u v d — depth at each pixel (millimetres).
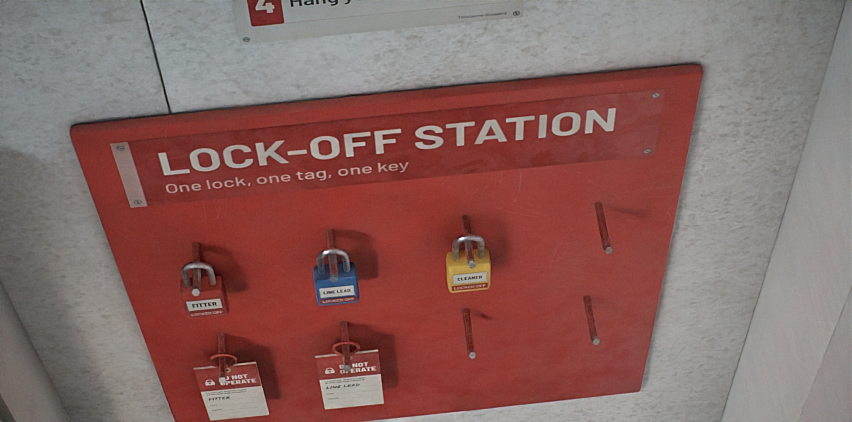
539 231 1360
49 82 1143
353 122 1200
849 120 1185
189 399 1558
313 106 1185
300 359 1510
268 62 1151
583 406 1696
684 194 1360
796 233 1373
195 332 1446
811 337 1355
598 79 1193
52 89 1150
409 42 1149
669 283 1489
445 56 1167
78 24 1093
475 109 1202
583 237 1376
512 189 1301
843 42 1179
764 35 1184
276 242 1332
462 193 1298
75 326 1442
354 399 1534
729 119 1272
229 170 1236
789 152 1322
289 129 1199
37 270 1355
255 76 1164
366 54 1156
